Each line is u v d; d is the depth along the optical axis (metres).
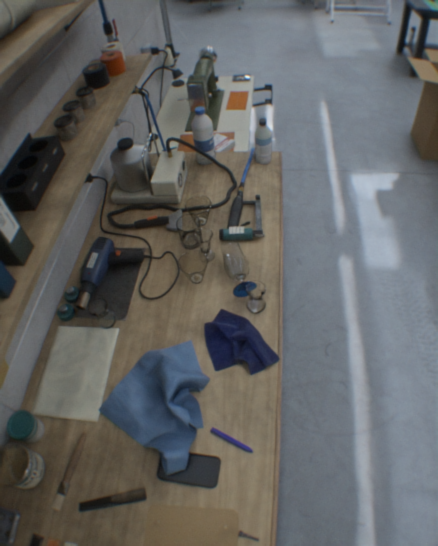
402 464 1.610
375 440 1.694
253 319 1.136
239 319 1.134
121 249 1.360
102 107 1.100
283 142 3.178
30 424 0.922
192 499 0.851
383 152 2.989
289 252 2.438
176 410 0.908
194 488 0.866
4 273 0.669
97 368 1.080
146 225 1.396
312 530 1.493
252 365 1.021
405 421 1.728
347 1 5.230
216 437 0.937
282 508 1.563
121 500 0.860
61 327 1.177
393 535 1.433
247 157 1.621
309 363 1.971
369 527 1.468
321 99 3.582
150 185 1.417
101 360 1.094
